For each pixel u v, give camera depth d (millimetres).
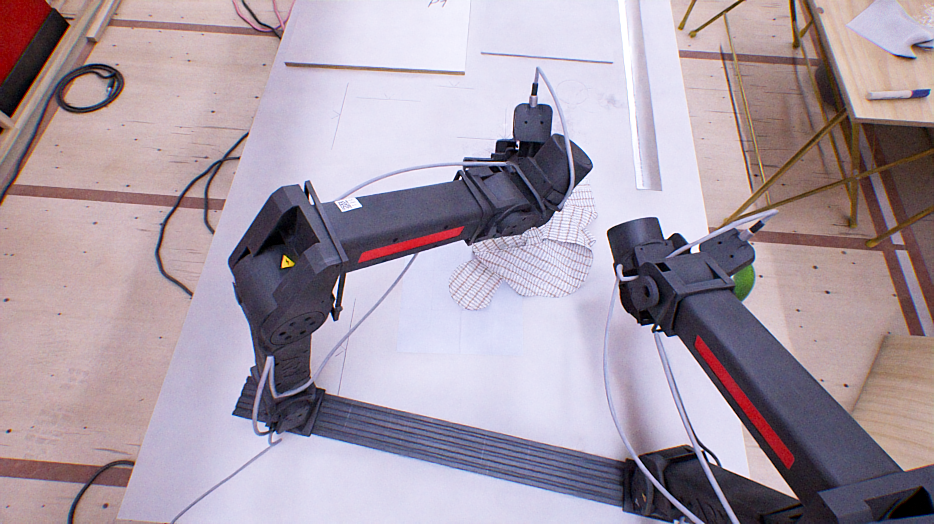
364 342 790
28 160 1851
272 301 391
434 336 795
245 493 691
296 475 702
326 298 398
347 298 823
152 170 1838
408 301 821
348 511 682
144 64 2079
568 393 758
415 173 938
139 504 683
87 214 1750
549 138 556
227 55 2109
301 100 1016
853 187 1549
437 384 761
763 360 382
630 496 671
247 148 960
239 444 719
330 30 1093
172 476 699
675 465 549
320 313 414
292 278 372
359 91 1030
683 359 784
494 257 827
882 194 1830
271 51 2123
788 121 1984
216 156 1870
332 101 1016
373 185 925
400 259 856
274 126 985
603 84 1047
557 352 786
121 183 1810
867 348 1566
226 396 749
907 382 1419
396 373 768
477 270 840
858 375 1527
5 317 1576
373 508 684
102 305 1598
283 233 421
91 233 1716
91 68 2055
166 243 1702
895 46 1190
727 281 451
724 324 415
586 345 792
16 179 1812
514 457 700
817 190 1532
